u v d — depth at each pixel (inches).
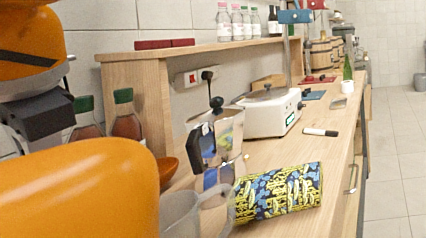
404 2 170.28
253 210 14.58
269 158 23.18
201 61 34.15
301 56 65.66
